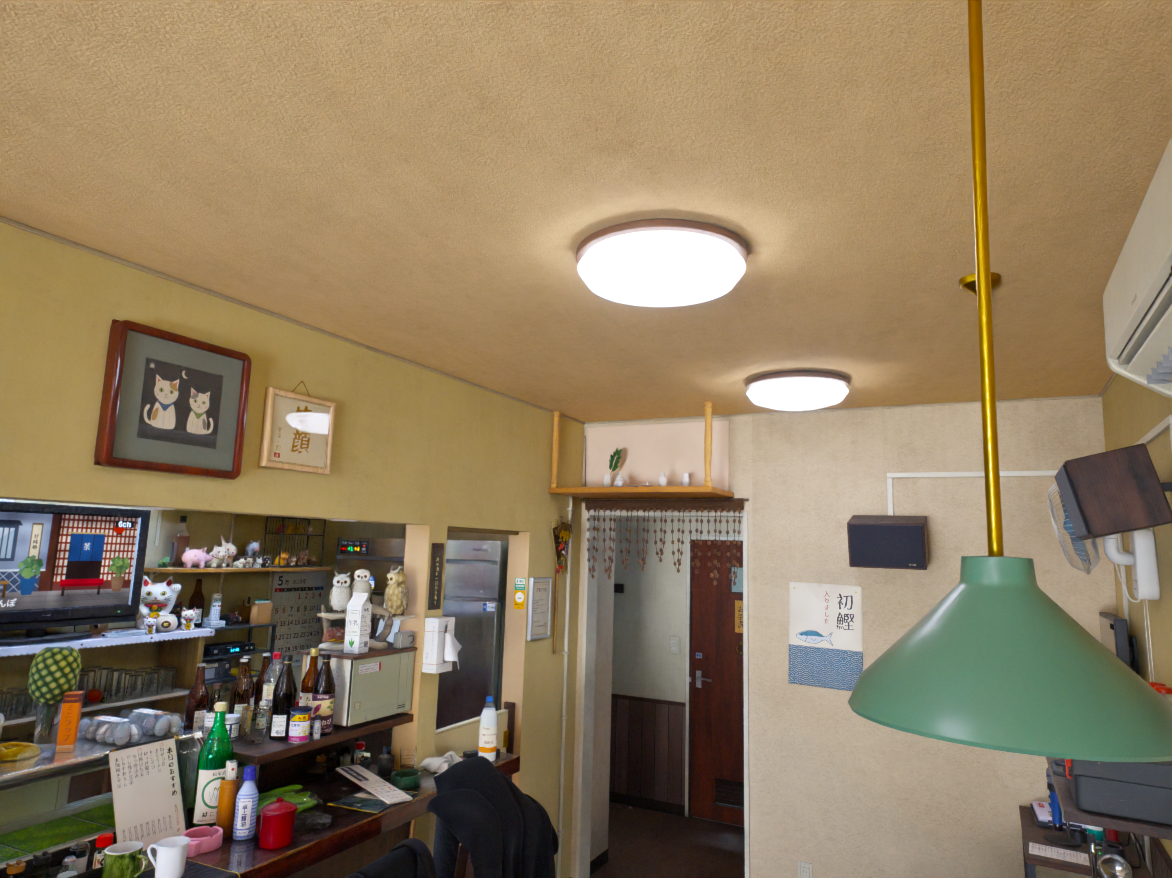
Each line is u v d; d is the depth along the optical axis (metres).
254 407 2.628
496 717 3.505
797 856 3.901
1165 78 1.288
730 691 5.694
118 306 2.234
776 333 2.768
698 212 1.811
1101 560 3.510
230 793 2.540
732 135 1.479
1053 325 2.593
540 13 1.163
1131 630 3.146
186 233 2.040
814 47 1.222
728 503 4.261
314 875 2.771
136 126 1.525
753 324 2.669
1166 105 1.361
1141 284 1.393
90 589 3.502
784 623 4.085
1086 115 1.393
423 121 1.464
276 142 1.561
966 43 1.208
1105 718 0.613
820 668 3.972
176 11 1.193
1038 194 1.687
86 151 1.632
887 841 3.732
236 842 2.485
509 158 1.589
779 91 1.337
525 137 1.507
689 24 1.177
